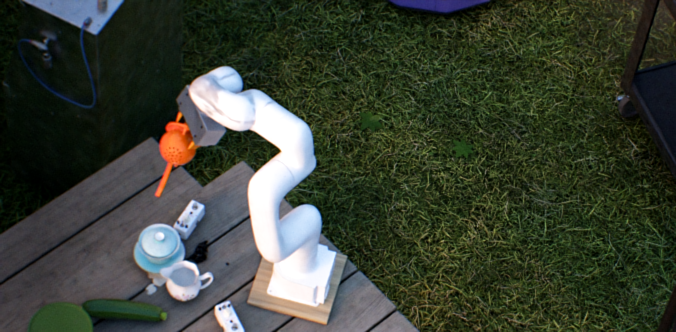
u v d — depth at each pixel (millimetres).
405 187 5848
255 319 4650
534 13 6325
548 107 6104
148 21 5294
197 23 6108
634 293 5737
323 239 4810
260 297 4676
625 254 5799
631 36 6324
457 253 5731
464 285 5672
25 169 5635
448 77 6119
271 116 4302
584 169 5980
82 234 5077
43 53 5097
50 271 4998
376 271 5659
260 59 6059
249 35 6101
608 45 6288
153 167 5231
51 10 4998
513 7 6328
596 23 6336
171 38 5530
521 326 5616
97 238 5076
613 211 5894
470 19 6272
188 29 6089
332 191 5803
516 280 5707
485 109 6065
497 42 6231
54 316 4450
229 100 4299
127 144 5559
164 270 4596
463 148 5958
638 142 6071
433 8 6186
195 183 5219
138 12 5192
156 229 4671
